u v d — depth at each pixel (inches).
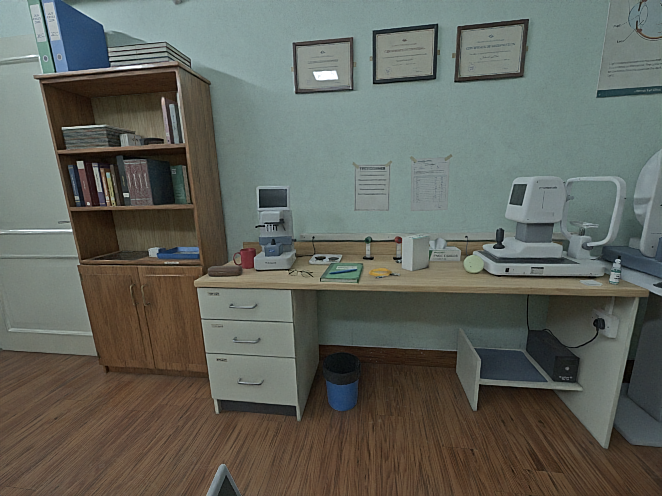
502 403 61.81
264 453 51.77
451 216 66.68
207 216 66.46
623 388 63.52
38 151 72.28
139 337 70.70
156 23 66.54
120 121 71.65
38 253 78.83
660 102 56.66
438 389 66.55
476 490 44.54
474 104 61.17
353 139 66.03
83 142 63.94
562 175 61.74
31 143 72.07
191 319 67.49
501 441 52.79
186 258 67.06
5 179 75.36
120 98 70.40
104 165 66.59
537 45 57.44
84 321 81.81
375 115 64.30
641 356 57.88
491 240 66.60
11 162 74.02
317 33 62.39
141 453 52.48
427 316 72.65
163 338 69.77
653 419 55.18
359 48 61.90
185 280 65.47
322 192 69.61
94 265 68.24
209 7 64.25
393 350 75.29
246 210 73.25
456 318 71.72
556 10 55.82
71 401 66.12
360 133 65.55
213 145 68.87
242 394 58.31
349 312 75.35
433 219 67.38
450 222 67.00
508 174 63.15
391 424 57.23
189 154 59.98
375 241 70.38
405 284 48.56
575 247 52.31
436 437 54.01
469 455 50.27
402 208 67.82
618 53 55.74
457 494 44.04
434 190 65.95
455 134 62.90
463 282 48.71
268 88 66.20
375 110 64.08
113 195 65.73
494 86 59.96
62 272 79.22
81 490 46.25
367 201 68.56
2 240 79.56
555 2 55.58
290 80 65.18
